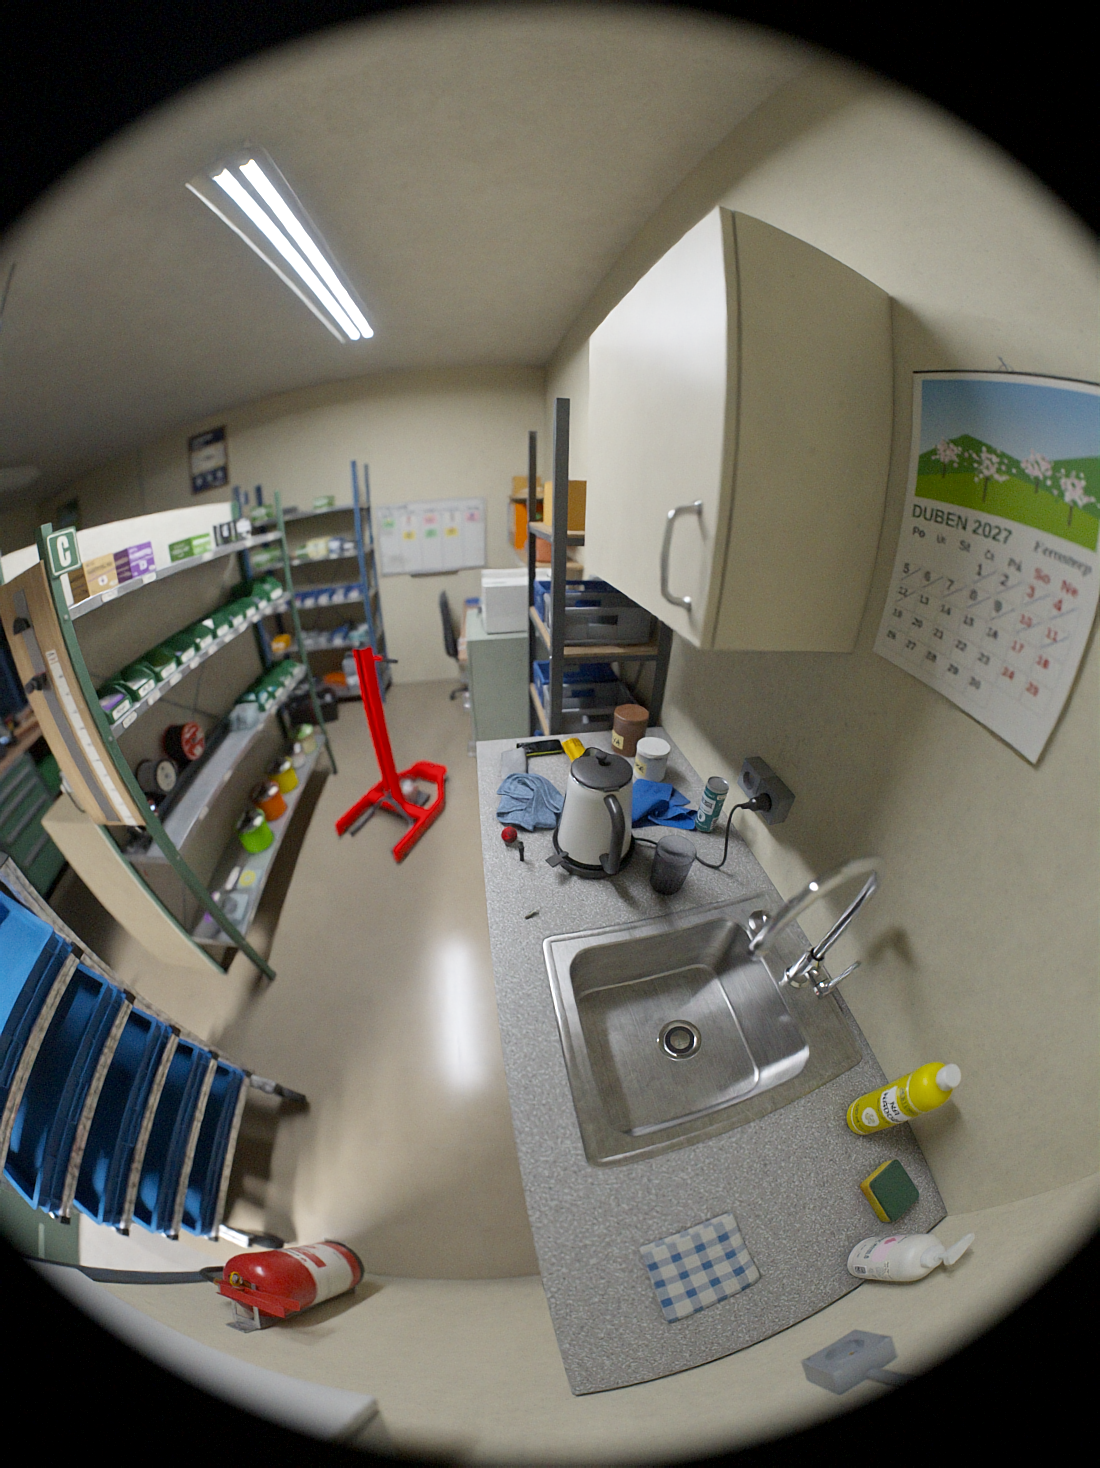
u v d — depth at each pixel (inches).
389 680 144.61
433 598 132.60
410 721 122.76
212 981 47.95
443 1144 34.44
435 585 130.37
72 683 21.87
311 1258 10.57
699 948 29.82
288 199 11.36
